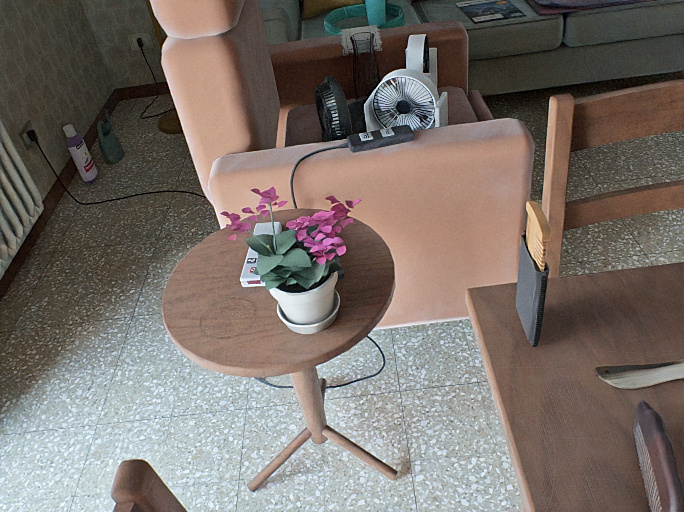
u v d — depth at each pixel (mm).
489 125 1239
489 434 1369
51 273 2066
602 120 819
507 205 1277
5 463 1469
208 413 1515
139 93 3194
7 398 1637
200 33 1175
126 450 1457
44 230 2290
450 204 1268
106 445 1476
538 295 534
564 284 642
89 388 1630
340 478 1330
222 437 1453
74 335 1804
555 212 878
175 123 2830
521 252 565
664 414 505
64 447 1486
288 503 1298
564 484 469
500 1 2376
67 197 2468
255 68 1368
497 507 1234
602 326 590
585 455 486
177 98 1241
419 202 1261
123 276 2002
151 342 1740
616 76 2388
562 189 857
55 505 1362
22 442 1513
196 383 1597
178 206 2304
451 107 1649
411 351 1592
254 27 1430
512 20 2213
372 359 1588
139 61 3090
